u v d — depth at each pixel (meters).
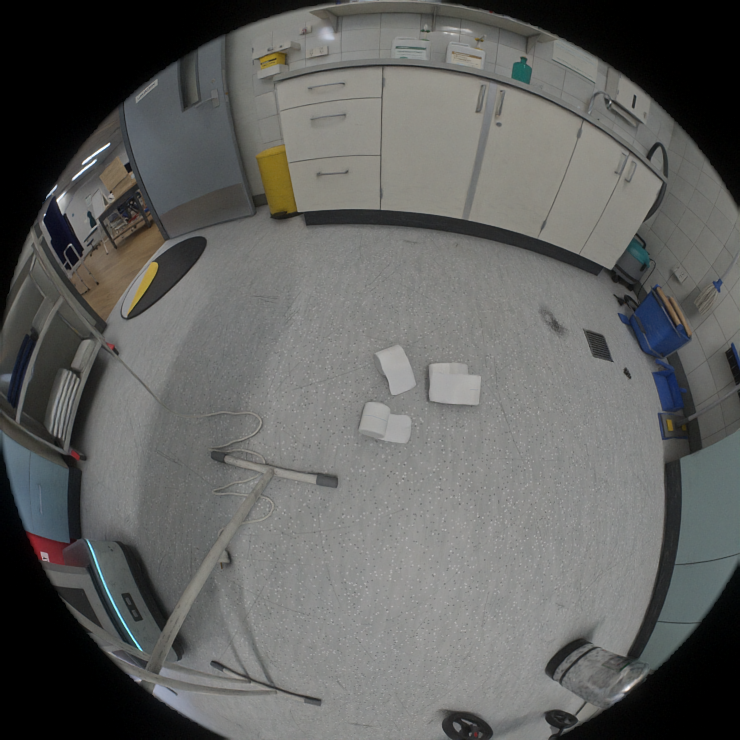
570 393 0.694
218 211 1.117
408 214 1.016
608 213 0.634
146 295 0.895
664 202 0.463
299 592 0.432
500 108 0.379
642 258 0.785
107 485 0.452
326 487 0.562
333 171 0.760
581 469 0.580
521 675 0.260
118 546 0.294
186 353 0.725
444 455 0.606
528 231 0.912
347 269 0.908
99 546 0.206
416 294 0.851
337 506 0.543
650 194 0.381
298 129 0.543
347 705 0.226
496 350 0.755
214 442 0.592
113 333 0.793
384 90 0.396
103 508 0.400
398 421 0.643
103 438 0.534
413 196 0.867
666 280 0.730
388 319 0.793
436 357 0.734
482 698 0.224
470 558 0.487
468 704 0.214
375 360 0.690
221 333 0.763
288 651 0.331
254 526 0.502
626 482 0.546
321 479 0.544
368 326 0.778
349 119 0.525
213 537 0.470
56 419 0.305
